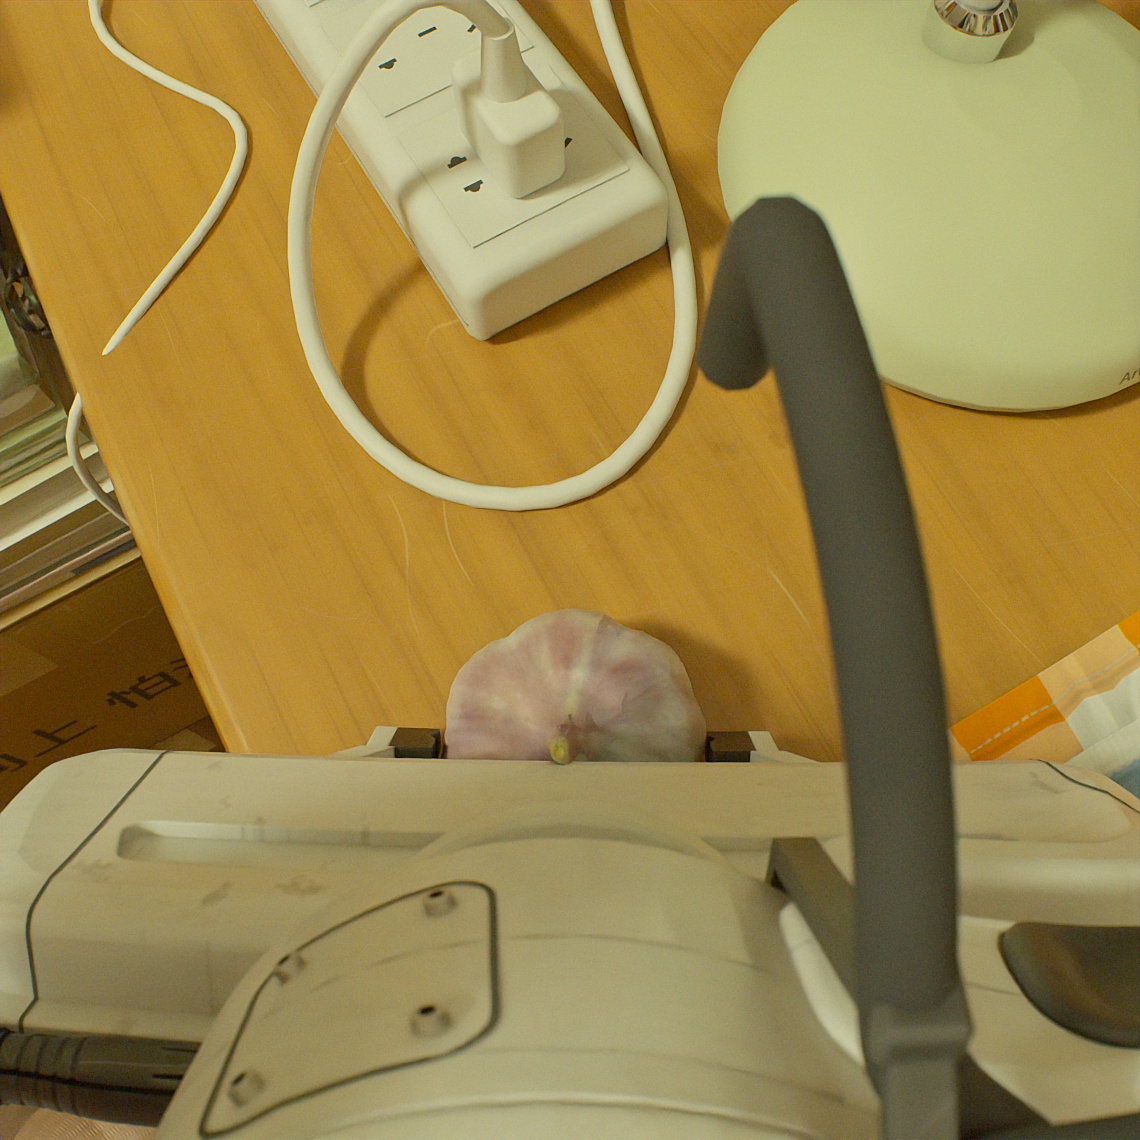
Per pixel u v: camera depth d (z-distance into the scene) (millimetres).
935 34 286
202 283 330
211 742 850
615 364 316
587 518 303
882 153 287
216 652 296
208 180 342
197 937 153
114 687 674
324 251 332
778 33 316
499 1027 84
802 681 288
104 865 168
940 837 65
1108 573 293
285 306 327
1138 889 149
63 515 497
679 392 308
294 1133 76
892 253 286
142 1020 151
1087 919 149
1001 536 297
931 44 290
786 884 110
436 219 297
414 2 240
